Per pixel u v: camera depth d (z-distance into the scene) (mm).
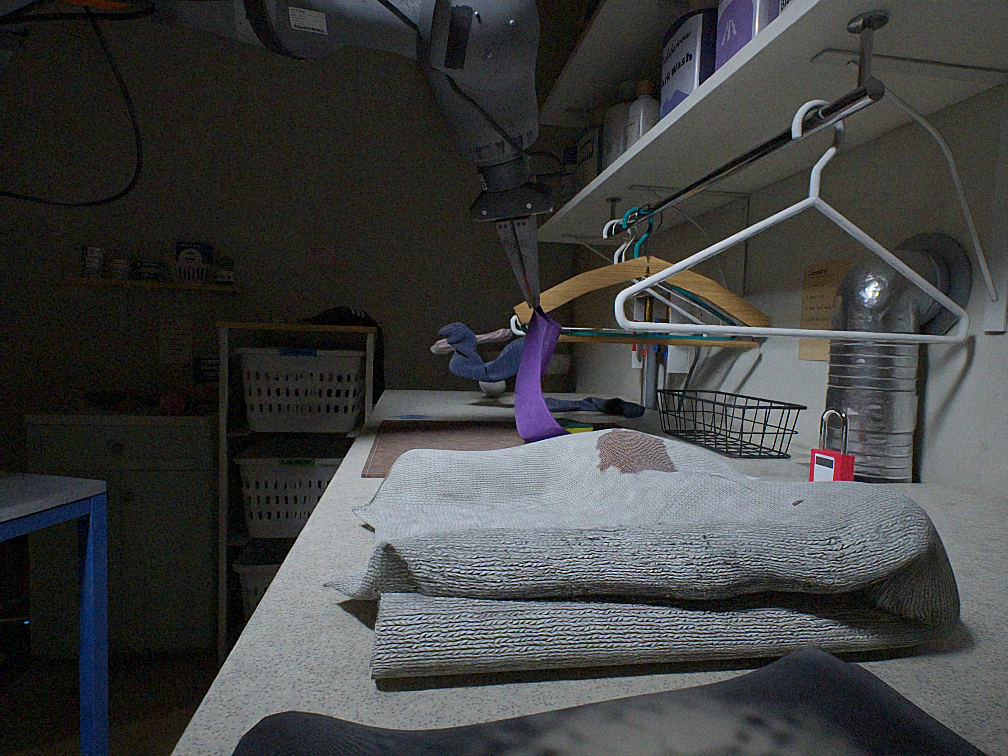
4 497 691
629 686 247
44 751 1420
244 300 2105
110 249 2028
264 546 2088
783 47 552
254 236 2095
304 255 2125
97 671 783
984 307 626
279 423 1782
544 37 2203
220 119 2053
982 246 630
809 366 901
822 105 556
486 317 2240
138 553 1750
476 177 2199
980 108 636
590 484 468
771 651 261
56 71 1966
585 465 482
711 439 927
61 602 1734
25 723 1518
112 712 1573
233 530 2013
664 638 254
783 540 267
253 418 1769
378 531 398
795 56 568
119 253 2033
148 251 2046
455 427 936
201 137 2047
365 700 231
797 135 553
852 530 271
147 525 1756
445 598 253
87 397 1887
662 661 256
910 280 602
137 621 1762
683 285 974
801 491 332
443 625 243
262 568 1772
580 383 2133
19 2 536
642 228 1420
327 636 279
